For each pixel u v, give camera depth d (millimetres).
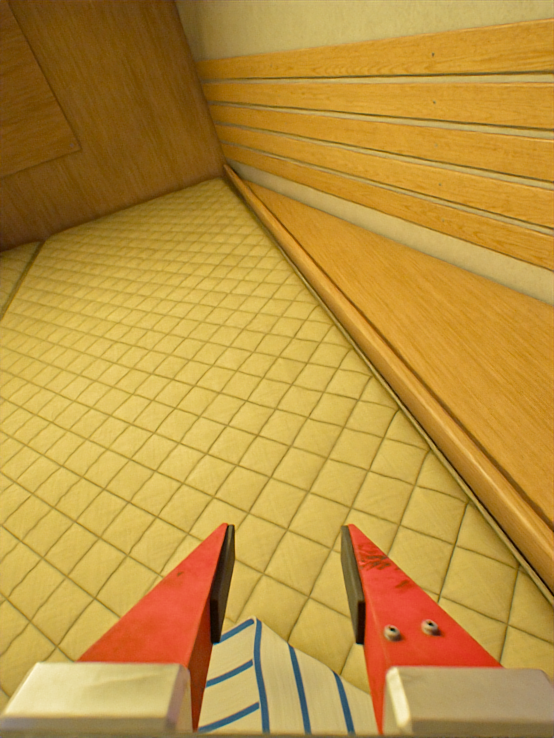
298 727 333
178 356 769
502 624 359
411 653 85
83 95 1382
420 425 554
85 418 703
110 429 665
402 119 726
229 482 535
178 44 1360
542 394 524
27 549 539
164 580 107
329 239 977
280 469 530
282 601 413
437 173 703
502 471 465
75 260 1277
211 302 881
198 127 1489
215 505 515
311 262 844
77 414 716
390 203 845
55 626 454
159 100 1427
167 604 99
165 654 84
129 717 69
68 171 1484
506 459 474
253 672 371
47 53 1312
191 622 93
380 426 540
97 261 1223
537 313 630
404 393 566
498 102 557
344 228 999
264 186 1371
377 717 91
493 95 558
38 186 1491
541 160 543
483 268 724
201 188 1496
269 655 364
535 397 524
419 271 789
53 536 543
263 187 1362
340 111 847
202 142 1515
